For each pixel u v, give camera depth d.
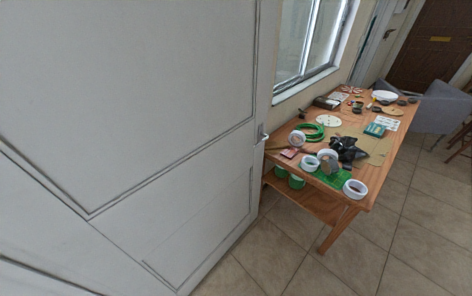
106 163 0.437
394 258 1.318
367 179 0.983
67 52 0.307
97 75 0.351
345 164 1.066
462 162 2.040
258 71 0.705
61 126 0.344
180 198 0.690
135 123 0.447
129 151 0.467
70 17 0.293
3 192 0.316
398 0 2.297
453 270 1.244
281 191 1.345
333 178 0.996
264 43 0.659
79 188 0.416
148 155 0.515
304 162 1.043
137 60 0.390
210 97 0.594
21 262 0.423
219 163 0.785
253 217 1.538
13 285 0.433
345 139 1.157
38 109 0.311
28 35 0.270
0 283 0.412
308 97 1.628
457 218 1.532
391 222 1.531
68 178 0.391
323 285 1.211
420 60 3.319
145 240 0.646
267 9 0.596
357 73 2.968
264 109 0.870
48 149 0.345
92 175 0.425
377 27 2.535
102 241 0.512
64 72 0.315
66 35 0.298
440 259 1.299
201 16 0.453
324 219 1.156
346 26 1.623
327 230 1.502
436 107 1.849
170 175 0.598
